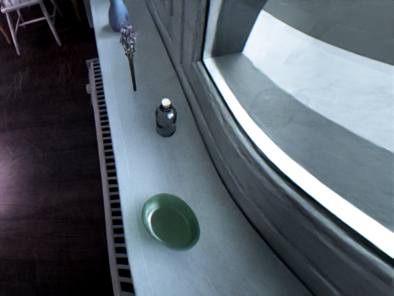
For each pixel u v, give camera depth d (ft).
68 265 3.769
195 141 1.651
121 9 2.433
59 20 8.088
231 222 1.353
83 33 7.207
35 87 6.548
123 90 2.141
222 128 1.323
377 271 0.988
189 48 1.618
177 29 1.761
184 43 1.708
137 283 1.322
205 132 1.580
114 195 2.340
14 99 6.561
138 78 2.160
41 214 4.440
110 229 2.154
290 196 1.076
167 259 1.336
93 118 5.293
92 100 3.341
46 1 9.180
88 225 4.035
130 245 1.426
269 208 1.178
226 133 1.292
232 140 1.260
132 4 2.826
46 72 6.755
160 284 1.297
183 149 1.650
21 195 4.814
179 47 1.810
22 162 5.269
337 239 1.019
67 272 3.715
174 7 1.714
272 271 1.264
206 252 1.314
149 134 1.812
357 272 1.014
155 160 1.679
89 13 5.816
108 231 2.215
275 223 1.200
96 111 3.029
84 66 6.358
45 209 4.471
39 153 5.251
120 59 2.375
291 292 1.239
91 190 4.380
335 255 1.035
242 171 1.242
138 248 1.403
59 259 3.868
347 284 1.081
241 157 1.209
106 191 2.386
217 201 1.412
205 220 1.380
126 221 1.513
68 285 3.612
